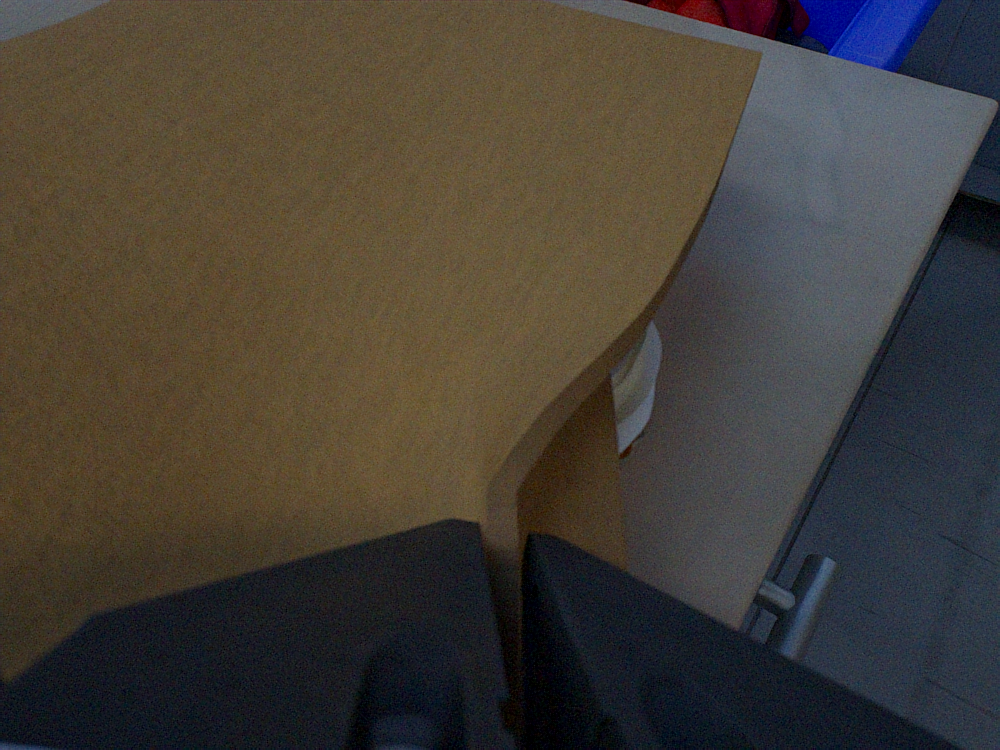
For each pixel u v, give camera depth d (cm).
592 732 5.6
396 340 12.1
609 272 12.0
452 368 12.0
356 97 14.3
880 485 112.0
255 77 13.8
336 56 14.9
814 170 21.9
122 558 8.8
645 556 15.7
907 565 104.8
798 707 6.2
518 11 16.7
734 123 14.3
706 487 16.4
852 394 17.6
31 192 10.6
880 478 112.7
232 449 10.4
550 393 10.3
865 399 120.7
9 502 8.2
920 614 100.9
